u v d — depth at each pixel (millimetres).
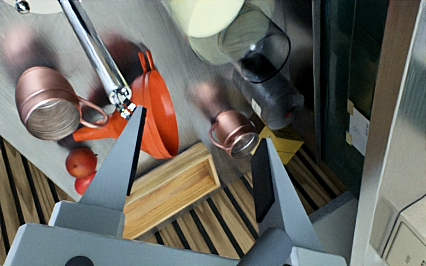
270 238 98
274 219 146
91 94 756
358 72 773
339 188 1149
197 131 979
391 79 308
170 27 744
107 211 115
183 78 842
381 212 487
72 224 109
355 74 787
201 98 909
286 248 99
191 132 970
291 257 126
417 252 531
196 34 645
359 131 887
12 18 603
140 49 743
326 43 825
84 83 734
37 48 650
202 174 1094
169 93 850
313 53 833
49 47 658
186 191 1095
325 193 1151
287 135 1024
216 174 1048
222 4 632
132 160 137
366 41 700
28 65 661
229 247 1132
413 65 288
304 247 133
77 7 465
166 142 813
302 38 842
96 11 656
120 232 113
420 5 246
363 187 462
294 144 1042
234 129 918
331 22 769
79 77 720
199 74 857
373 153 396
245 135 999
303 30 820
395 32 277
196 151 989
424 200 524
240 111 1011
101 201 121
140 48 742
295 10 808
